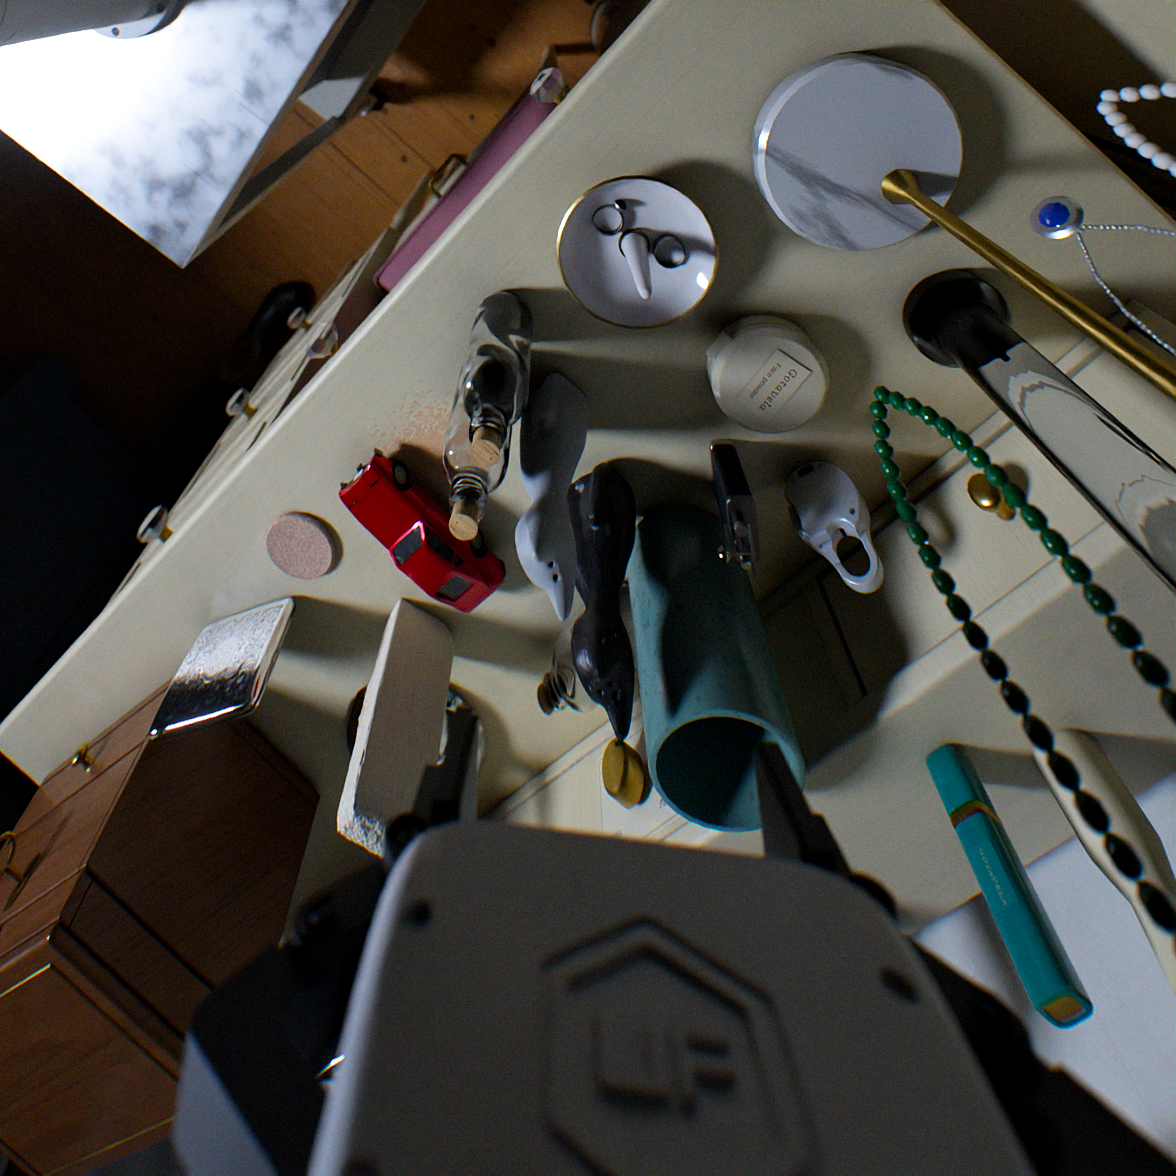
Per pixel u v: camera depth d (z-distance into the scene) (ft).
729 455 1.135
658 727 0.890
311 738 1.403
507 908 0.306
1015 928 0.725
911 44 1.034
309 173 3.930
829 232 1.039
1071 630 0.853
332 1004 0.333
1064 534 0.906
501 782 1.355
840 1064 0.242
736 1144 0.216
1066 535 0.903
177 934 1.089
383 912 0.310
